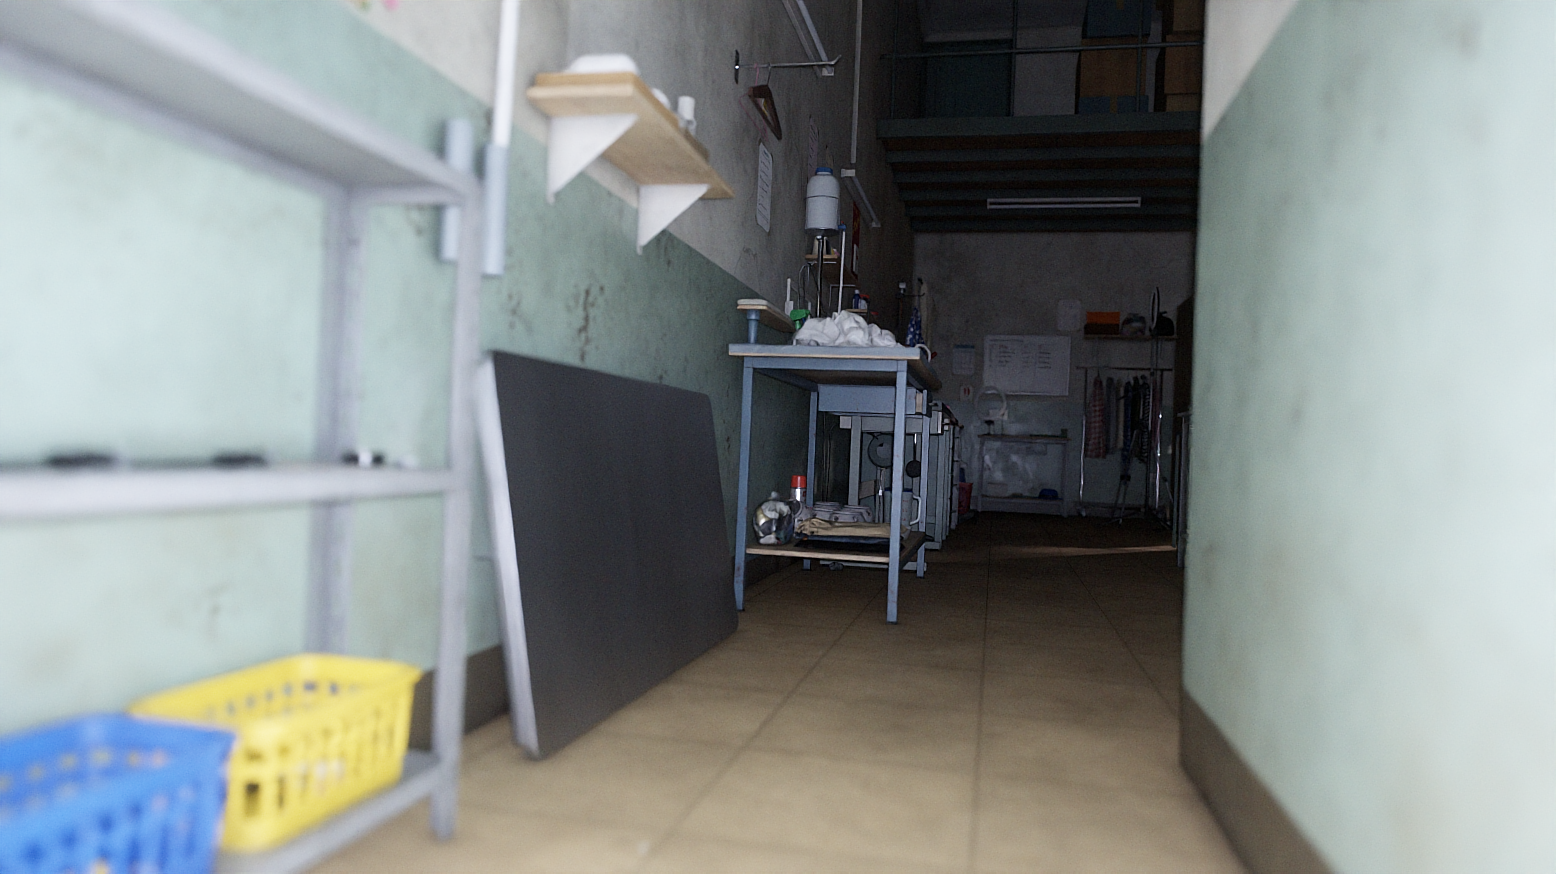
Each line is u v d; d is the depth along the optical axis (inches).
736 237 131.18
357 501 55.18
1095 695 86.95
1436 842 29.31
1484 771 26.67
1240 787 51.77
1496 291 27.06
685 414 102.15
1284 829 44.00
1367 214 36.91
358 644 55.77
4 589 35.61
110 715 38.47
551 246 77.61
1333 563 39.07
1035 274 383.16
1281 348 47.47
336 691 52.41
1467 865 27.39
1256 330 52.23
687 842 50.96
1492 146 27.61
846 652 100.93
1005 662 99.37
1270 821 46.17
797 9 162.74
